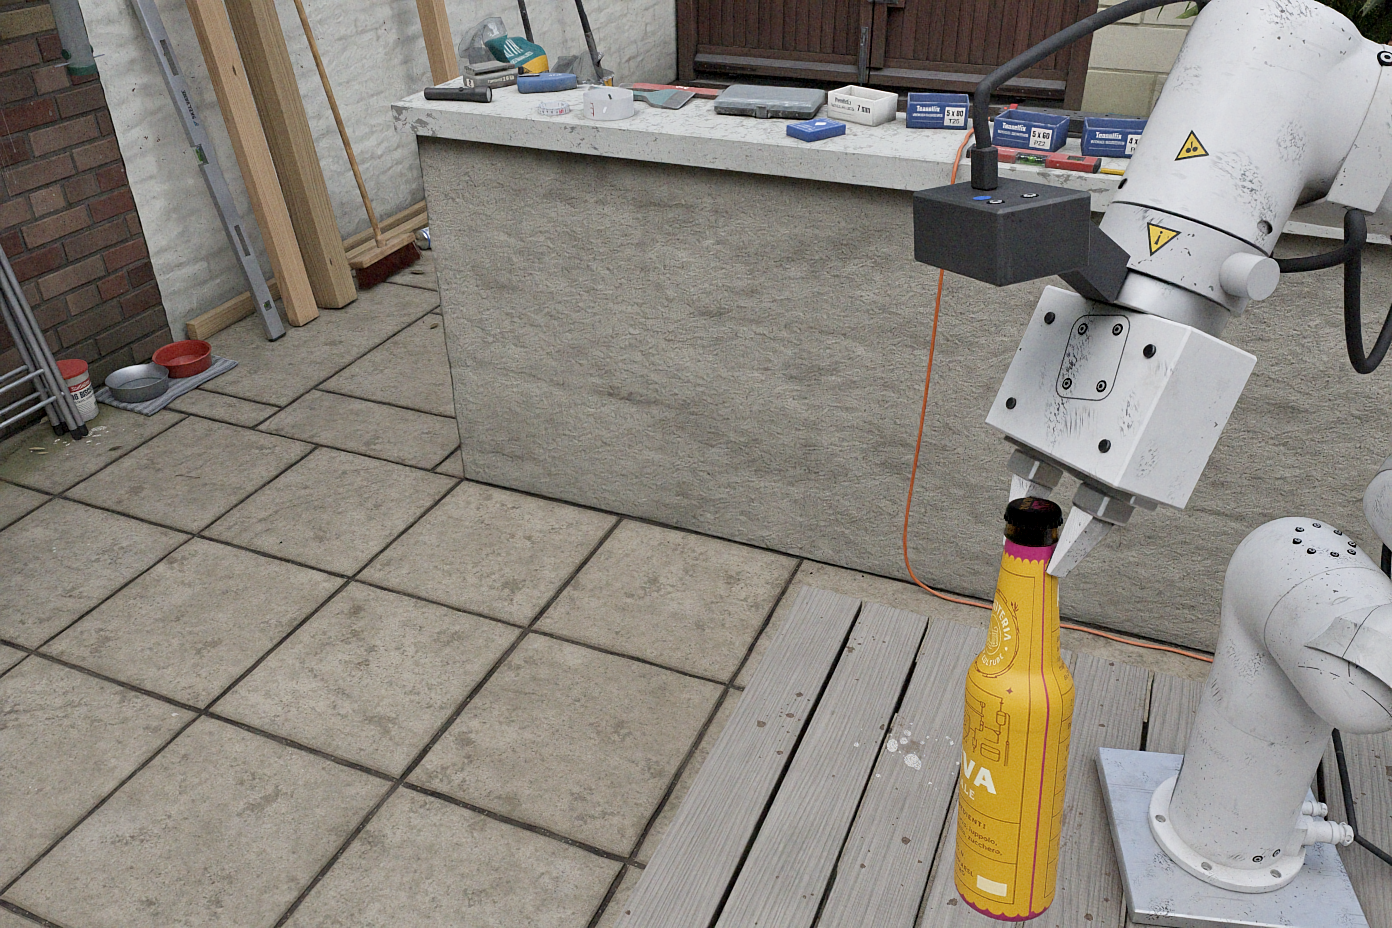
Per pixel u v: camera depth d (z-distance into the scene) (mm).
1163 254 497
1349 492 2015
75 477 2918
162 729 2137
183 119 3298
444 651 2317
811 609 1279
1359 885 954
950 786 1053
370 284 3937
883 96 2212
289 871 1853
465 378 2725
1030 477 563
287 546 2642
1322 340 1908
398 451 3011
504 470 2827
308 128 3600
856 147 2055
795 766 1077
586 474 2721
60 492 2864
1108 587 2306
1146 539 2221
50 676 2266
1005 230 450
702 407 2488
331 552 2619
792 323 2296
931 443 2303
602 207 2341
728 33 6495
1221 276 494
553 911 1780
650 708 2168
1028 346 567
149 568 2585
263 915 1782
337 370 3438
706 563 2564
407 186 4534
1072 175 1905
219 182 3408
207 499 2822
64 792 2004
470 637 2354
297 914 1783
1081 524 529
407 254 4106
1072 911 935
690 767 2037
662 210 2289
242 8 3358
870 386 2296
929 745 1098
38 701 2205
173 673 2270
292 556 2608
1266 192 488
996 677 562
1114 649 2294
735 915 936
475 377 2711
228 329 3705
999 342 2138
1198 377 493
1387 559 843
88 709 2185
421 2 4174
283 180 3625
